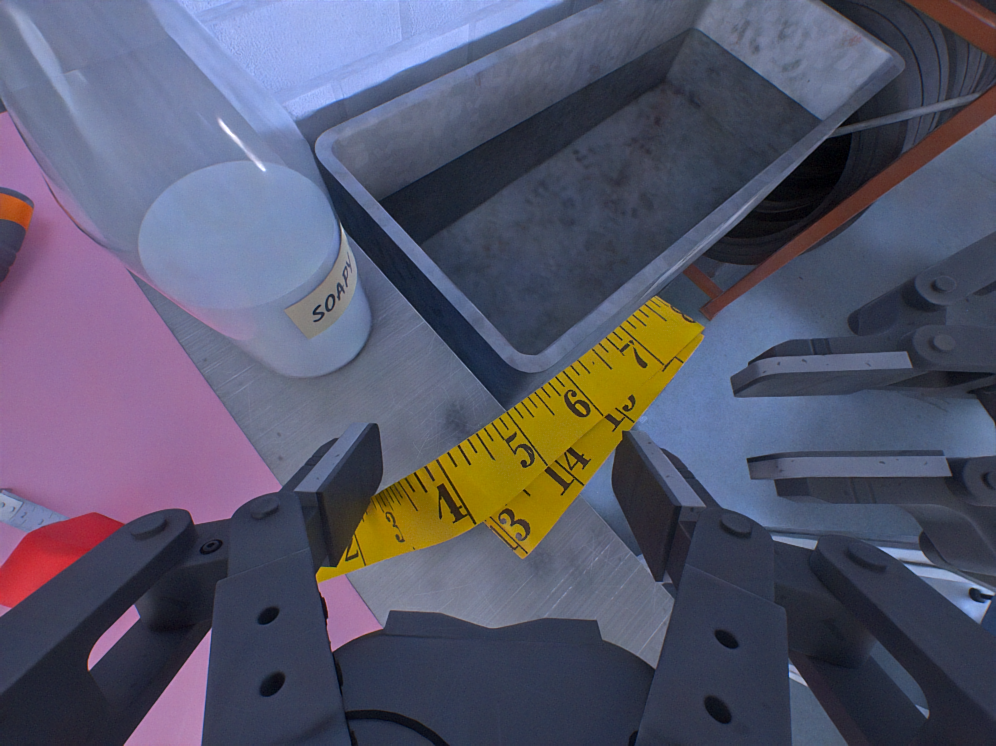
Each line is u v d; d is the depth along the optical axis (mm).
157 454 208
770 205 1289
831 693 60
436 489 87
